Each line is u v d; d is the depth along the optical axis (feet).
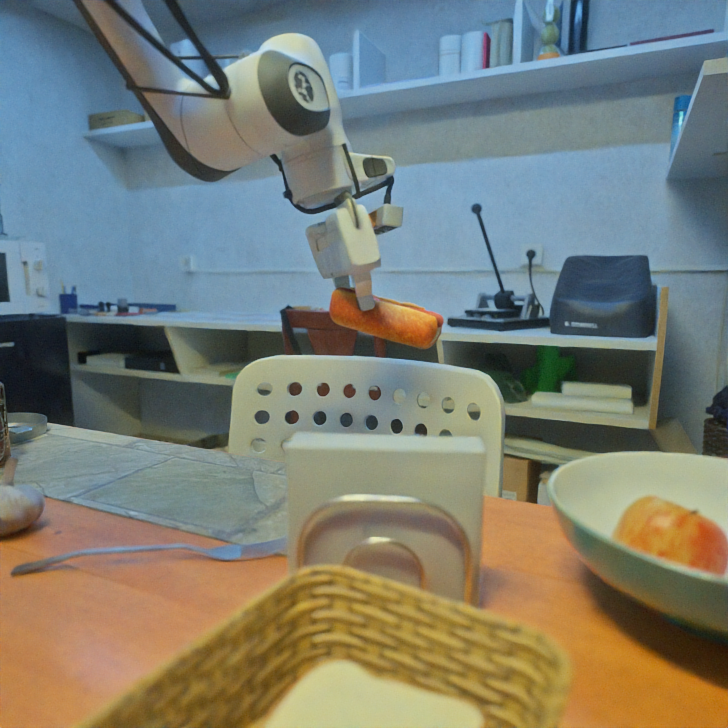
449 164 7.691
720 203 6.434
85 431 2.977
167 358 8.640
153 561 1.628
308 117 1.900
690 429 6.885
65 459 2.518
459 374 2.749
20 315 6.855
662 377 6.937
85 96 9.379
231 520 1.888
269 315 8.828
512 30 6.448
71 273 9.362
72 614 1.371
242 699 0.977
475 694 0.989
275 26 8.523
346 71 7.326
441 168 7.745
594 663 1.201
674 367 6.866
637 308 5.527
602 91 6.784
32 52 8.519
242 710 0.975
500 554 1.674
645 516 1.292
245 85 1.804
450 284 7.918
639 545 1.275
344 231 1.994
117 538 1.771
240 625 0.988
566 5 6.821
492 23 6.532
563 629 1.317
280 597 1.081
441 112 7.639
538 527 1.857
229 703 0.952
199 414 10.261
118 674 1.164
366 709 0.938
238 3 8.365
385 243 8.250
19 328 6.244
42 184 8.802
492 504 2.045
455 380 2.765
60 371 6.761
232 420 3.178
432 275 8.012
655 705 1.083
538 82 6.706
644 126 6.649
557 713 0.766
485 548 1.711
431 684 1.032
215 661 0.935
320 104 1.958
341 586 1.138
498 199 7.478
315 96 1.935
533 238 7.358
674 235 6.672
